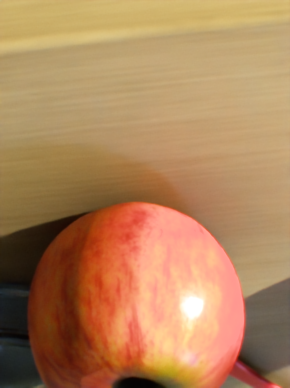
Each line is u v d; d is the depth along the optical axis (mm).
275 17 219
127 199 271
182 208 277
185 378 237
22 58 222
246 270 308
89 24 222
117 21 222
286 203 279
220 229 287
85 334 232
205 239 251
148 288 231
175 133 249
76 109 238
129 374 235
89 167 258
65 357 236
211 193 272
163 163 259
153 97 237
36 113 238
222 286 242
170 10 223
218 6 223
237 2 224
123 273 234
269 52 227
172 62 227
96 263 239
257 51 227
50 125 242
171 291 231
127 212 253
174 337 229
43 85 230
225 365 245
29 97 233
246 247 297
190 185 268
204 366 237
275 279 315
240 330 250
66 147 250
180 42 222
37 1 231
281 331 345
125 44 221
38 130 243
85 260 241
